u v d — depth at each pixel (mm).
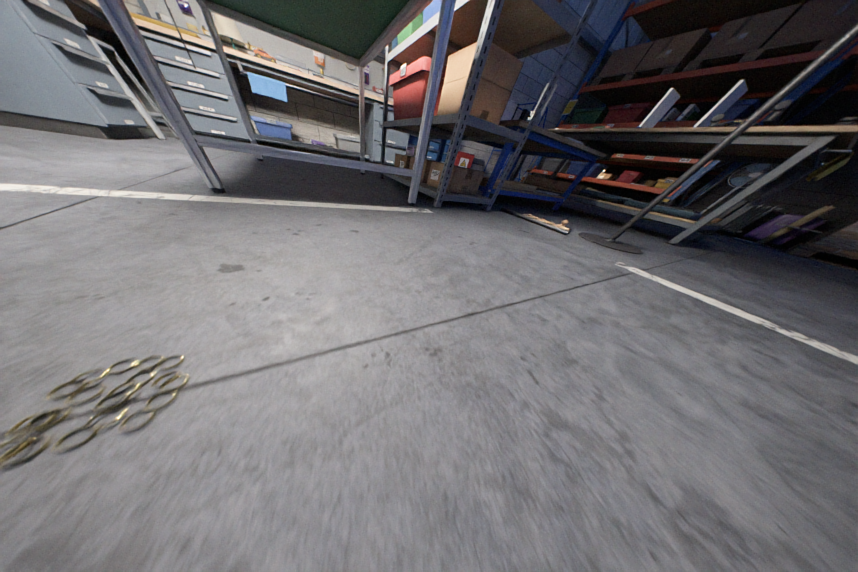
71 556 118
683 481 203
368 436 191
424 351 286
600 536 161
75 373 194
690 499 191
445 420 214
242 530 135
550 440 215
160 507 137
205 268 359
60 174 622
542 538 155
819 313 718
